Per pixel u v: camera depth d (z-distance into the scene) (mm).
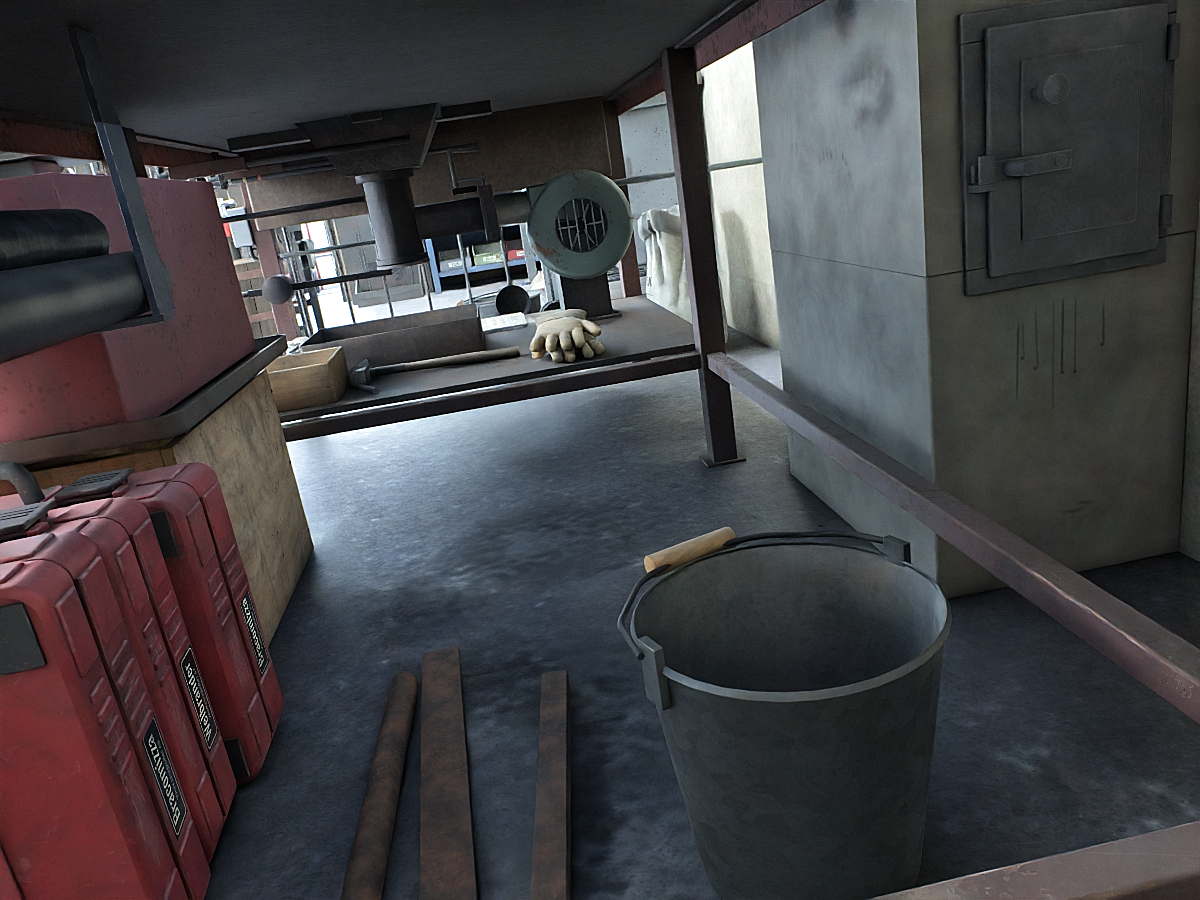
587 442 2039
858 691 575
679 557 786
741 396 2224
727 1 1170
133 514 810
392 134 1848
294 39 981
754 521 1456
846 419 1315
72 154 1348
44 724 625
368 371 1834
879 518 1260
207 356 1281
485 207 1956
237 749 940
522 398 1667
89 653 648
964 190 969
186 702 837
